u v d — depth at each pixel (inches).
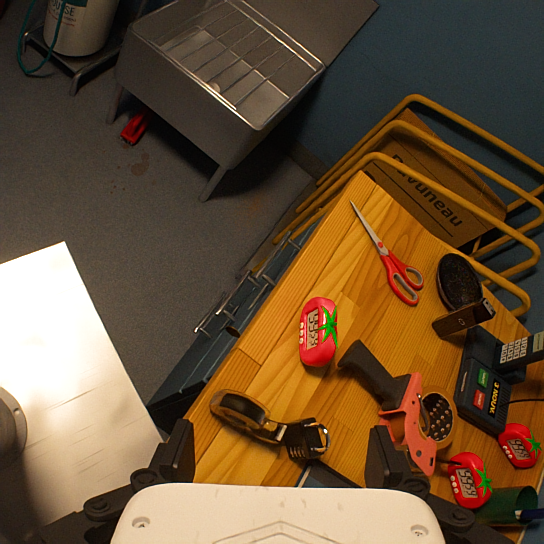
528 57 45.07
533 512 24.52
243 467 23.11
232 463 22.95
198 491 5.66
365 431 26.91
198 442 22.63
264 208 69.44
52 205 55.56
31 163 56.09
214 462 22.58
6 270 25.28
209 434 23.02
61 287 26.46
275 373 25.82
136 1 66.01
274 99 64.81
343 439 26.11
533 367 35.93
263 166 72.27
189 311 58.71
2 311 24.41
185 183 65.12
